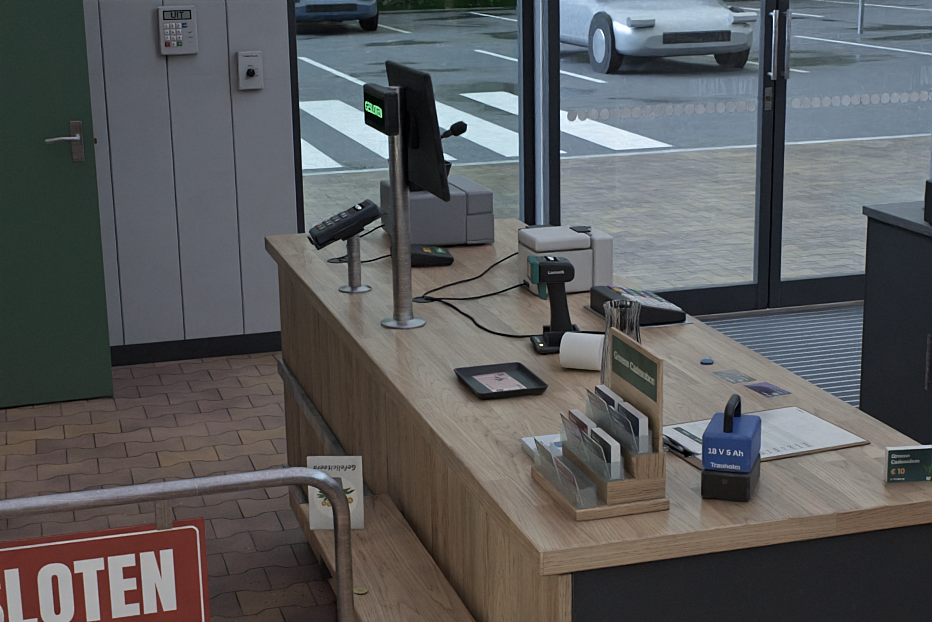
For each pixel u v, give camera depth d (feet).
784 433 8.771
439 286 12.492
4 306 19.378
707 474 7.811
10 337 19.487
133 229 21.115
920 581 7.930
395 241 11.155
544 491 7.991
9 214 19.149
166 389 20.372
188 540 7.808
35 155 19.089
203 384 20.562
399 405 9.788
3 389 19.604
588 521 7.584
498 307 11.782
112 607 7.776
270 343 22.011
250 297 21.784
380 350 10.666
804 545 7.685
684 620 7.588
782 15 22.702
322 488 7.918
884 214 15.915
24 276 19.373
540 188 22.702
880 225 16.132
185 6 20.546
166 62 20.761
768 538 7.578
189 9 20.561
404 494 10.355
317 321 12.913
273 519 15.870
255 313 21.856
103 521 15.906
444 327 11.235
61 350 19.722
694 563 7.531
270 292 21.848
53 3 18.760
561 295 10.504
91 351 19.845
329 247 14.064
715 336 10.859
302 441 14.202
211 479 7.760
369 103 11.042
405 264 11.192
